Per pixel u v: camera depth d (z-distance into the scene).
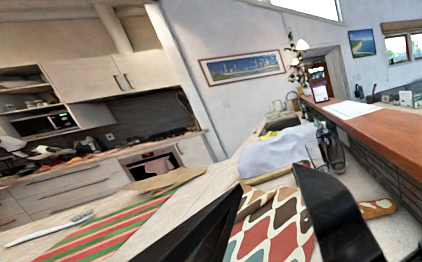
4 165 1.866
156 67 1.959
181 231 0.063
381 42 3.045
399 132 0.337
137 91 1.925
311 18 2.508
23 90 1.690
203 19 2.019
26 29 1.803
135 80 1.905
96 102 2.005
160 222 0.477
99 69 1.786
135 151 1.847
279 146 0.729
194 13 1.979
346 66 2.825
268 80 2.395
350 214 0.053
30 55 1.837
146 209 0.557
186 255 0.057
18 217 1.588
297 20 2.435
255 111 2.385
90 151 2.111
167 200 0.590
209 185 0.635
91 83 1.778
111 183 1.807
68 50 1.935
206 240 0.076
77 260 0.398
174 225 0.452
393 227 0.316
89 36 1.982
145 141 2.045
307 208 0.054
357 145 0.526
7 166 1.875
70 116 1.762
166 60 1.985
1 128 1.594
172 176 0.739
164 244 0.057
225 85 2.200
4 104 1.650
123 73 1.860
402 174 0.314
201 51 2.054
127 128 2.214
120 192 1.845
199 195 0.578
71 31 1.924
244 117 2.341
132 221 0.507
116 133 2.180
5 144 1.523
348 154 0.646
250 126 2.387
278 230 0.362
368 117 0.494
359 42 2.857
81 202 1.738
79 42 1.959
